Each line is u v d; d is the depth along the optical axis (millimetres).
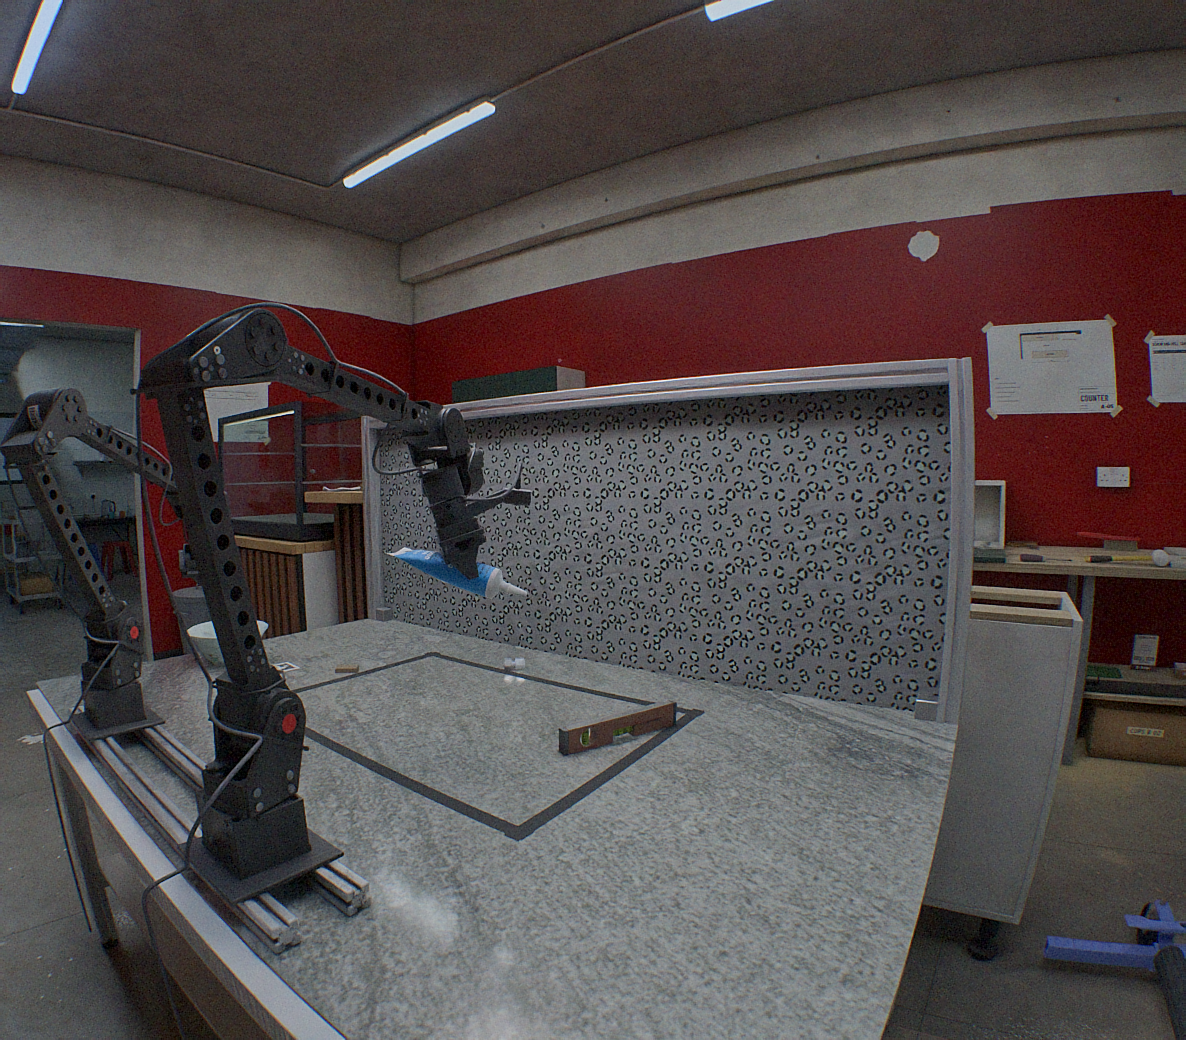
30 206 2876
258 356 594
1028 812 1064
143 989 1121
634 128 3186
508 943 534
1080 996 898
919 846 621
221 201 3795
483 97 2855
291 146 3228
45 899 1369
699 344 3549
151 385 546
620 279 3857
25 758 2212
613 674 1373
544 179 3862
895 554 1043
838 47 2290
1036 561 2016
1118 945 922
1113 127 1984
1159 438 2063
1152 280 2013
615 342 3913
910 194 2705
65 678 1259
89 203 3138
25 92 2233
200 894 584
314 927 547
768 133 3011
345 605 2536
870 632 1075
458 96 2855
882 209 2808
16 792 1924
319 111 2893
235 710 614
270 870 587
